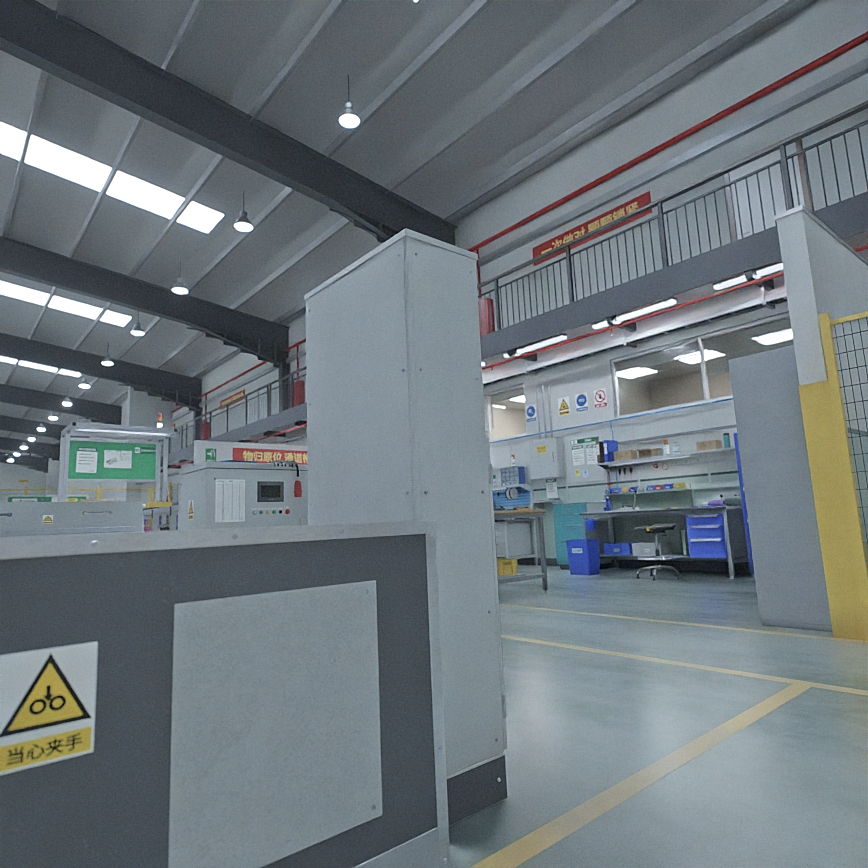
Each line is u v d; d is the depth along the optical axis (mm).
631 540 8366
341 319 1934
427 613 1309
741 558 6771
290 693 1078
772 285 7106
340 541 1194
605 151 10757
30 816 817
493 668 1668
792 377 3839
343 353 1910
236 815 988
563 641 3663
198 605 997
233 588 1041
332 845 1091
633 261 10169
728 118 9070
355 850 1119
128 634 926
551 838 1422
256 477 4304
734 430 7386
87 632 891
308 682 1103
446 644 1572
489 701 1641
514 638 3819
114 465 7146
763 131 8662
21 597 845
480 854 1369
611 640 3629
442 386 1697
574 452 9188
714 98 9260
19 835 806
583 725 2180
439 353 1708
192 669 976
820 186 8044
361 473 1784
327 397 1970
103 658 899
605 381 8863
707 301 7755
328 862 1082
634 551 7839
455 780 1527
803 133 6514
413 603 1289
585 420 9091
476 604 1661
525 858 1343
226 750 992
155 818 913
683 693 2509
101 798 872
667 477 8018
